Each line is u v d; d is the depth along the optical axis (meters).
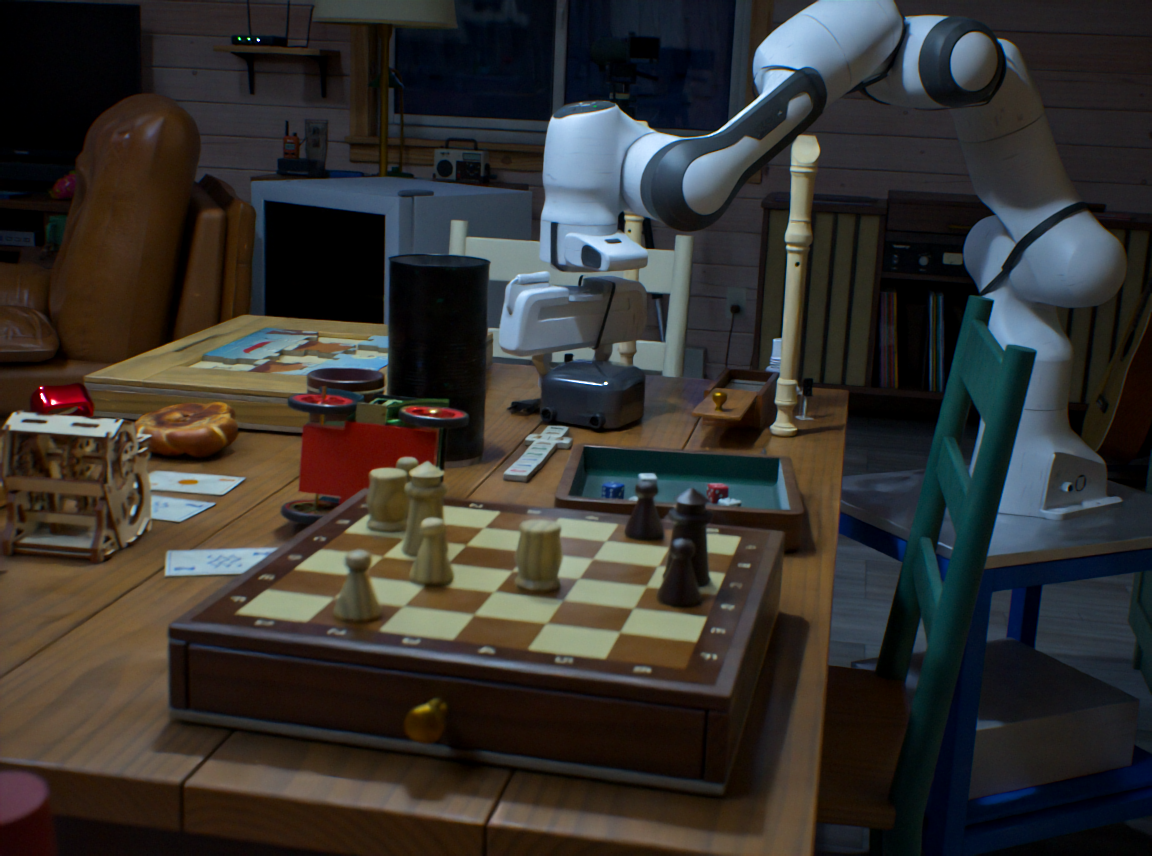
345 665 0.880
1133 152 5.204
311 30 5.644
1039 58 5.193
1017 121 1.916
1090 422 4.543
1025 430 2.046
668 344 2.302
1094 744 2.120
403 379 1.518
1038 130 1.931
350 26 5.598
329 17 4.154
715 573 1.036
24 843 0.465
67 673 0.982
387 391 1.548
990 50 1.813
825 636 1.108
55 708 0.929
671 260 2.295
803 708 0.978
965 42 1.799
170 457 1.527
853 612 3.426
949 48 1.798
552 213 1.739
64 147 5.792
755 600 0.987
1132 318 4.459
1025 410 2.041
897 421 5.434
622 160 1.752
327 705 0.888
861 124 5.351
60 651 1.018
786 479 1.400
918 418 5.500
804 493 1.497
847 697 1.774
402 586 0.982
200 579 1.171
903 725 1.703
